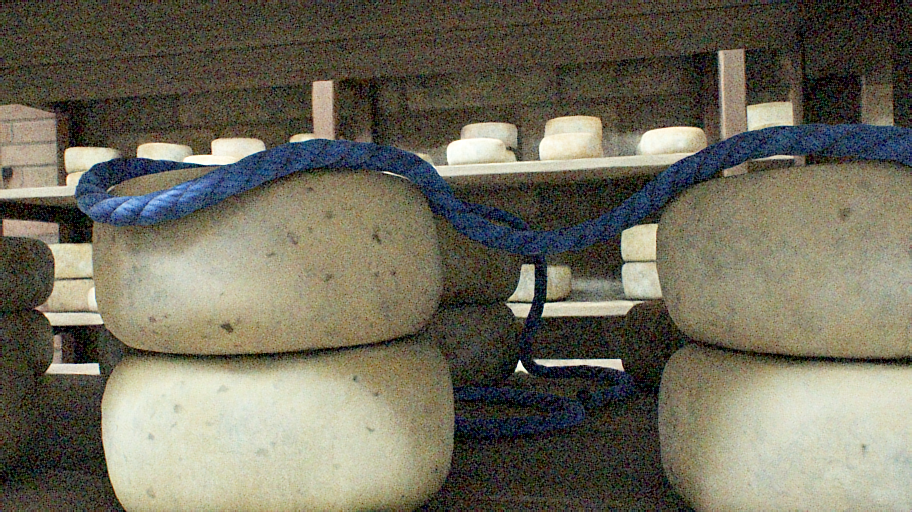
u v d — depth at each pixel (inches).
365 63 32.38
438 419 13.11
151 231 11.52
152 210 11.05
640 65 87.27
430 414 12.87
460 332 24.88
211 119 96.70
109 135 99.34
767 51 84.87
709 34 29.73
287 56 30.97
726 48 31.83
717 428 11.28
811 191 10.54
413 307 12.87
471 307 25.62
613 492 14.21
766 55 84.88
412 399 12.49
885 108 82.71
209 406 11.50
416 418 12.51
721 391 11.29
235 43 28.93
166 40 28.32
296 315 11.48
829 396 10.27
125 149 98.80
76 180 92.42
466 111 91.03
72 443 19.72
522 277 79.05
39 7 24.48
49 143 100.91
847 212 10.23
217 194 11.04
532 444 18.06
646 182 87.28
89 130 99.75
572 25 28.03
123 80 34.04
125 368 12.76
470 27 27.82
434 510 13.46
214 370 11.76
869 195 10.17
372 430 11.90
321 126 77.76
